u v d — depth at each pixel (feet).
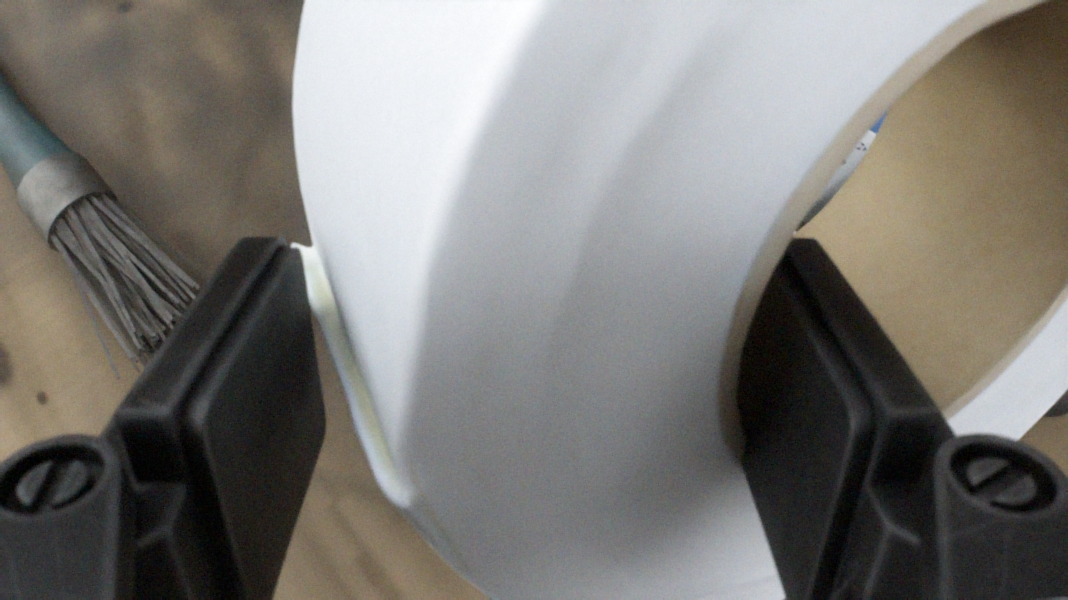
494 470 0.282
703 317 0.279
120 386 0.897
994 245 0.456
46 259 0.931
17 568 0.174
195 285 0.845
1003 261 0.450
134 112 1.006
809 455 0.268
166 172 0.986
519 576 0.333
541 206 0.220
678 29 0.202
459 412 0.255
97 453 0.216
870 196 0.527
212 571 0.246
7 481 0.205
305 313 0.339
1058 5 0.342
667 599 0.412
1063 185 0.414
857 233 0.525
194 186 0.983
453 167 0.204
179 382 0.231
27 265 0.926
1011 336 0.438
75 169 0.873
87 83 1.010
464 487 0.280
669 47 0.204
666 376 0.291
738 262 0.269
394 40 0.241
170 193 0.976
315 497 0.888
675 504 0.352
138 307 0.842
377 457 0.288
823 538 0.252
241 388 0.260
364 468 0.905
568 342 0.255
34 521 0.188
